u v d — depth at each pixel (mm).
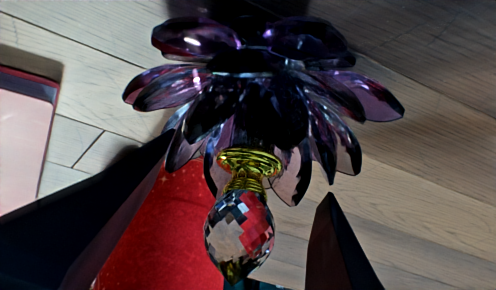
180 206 283
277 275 526
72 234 130
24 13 217
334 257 170
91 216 137
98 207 141
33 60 246
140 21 211
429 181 303
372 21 195
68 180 373
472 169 283
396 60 212
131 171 159
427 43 201
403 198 327
